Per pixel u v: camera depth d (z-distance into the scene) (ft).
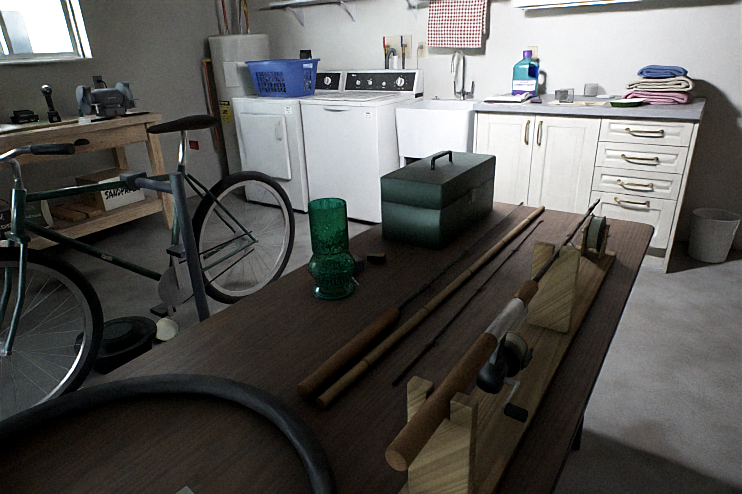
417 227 4.520
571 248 2.865
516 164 9.960
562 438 2.328
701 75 9.275
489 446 2.234
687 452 5.229
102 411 2.639
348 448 2.326
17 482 2.221
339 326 3.333
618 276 3.843
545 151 9.535
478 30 10.644
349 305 3.594
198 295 5.925
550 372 2.704
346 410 2.567
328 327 3.327
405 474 2.172
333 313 3.497
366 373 2.847
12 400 6.487
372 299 3.664
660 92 8.792
